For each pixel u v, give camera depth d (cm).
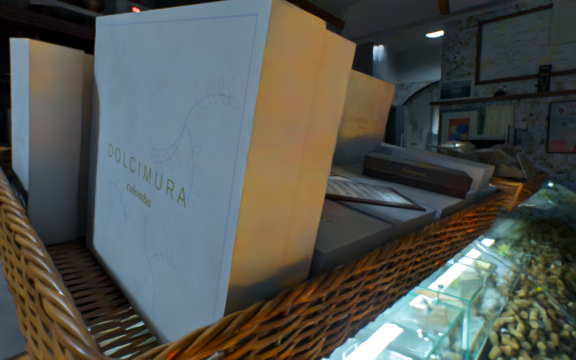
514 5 315.7
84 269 33.6
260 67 16.4
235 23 17.6
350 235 31.0
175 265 23.1
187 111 21.3
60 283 17.7
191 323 21.9
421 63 535.7
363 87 71.1
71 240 37.6
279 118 18.2
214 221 19.6
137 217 27.3
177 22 21.8
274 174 19.2
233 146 18.1
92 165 34.9
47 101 32.5
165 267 24.2
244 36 17.2
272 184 19.3
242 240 18.7
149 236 25.8
